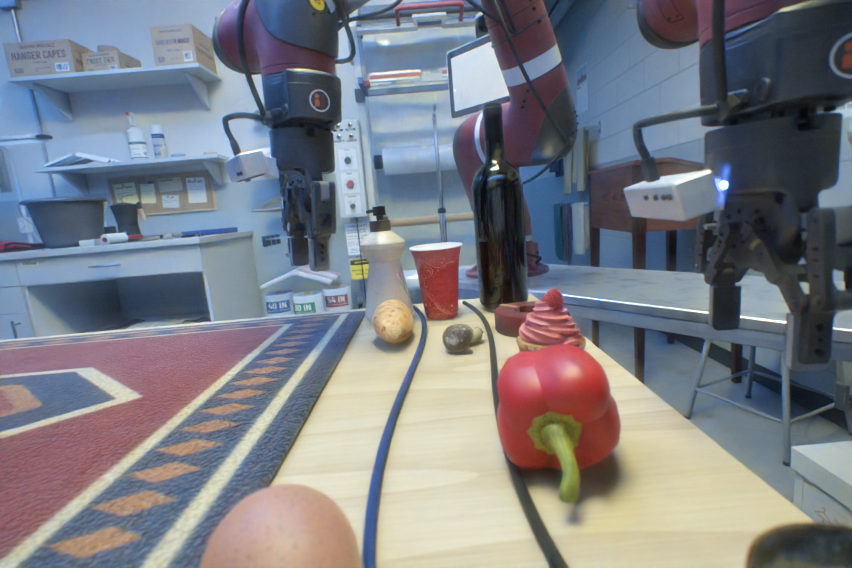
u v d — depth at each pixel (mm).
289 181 552
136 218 2316
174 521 242
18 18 2452
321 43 485
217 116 2567
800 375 1846
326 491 266
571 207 4258
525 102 796
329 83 474
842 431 1644
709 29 289
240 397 407
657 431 301
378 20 2050
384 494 259
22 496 278
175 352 574
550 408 245
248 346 573
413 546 217
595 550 205
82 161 2520
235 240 2457
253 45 518
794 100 247
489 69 1004
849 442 1242
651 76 2798
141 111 2551
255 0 476
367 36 2518
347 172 2262
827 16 229
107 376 500
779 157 270
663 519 221
